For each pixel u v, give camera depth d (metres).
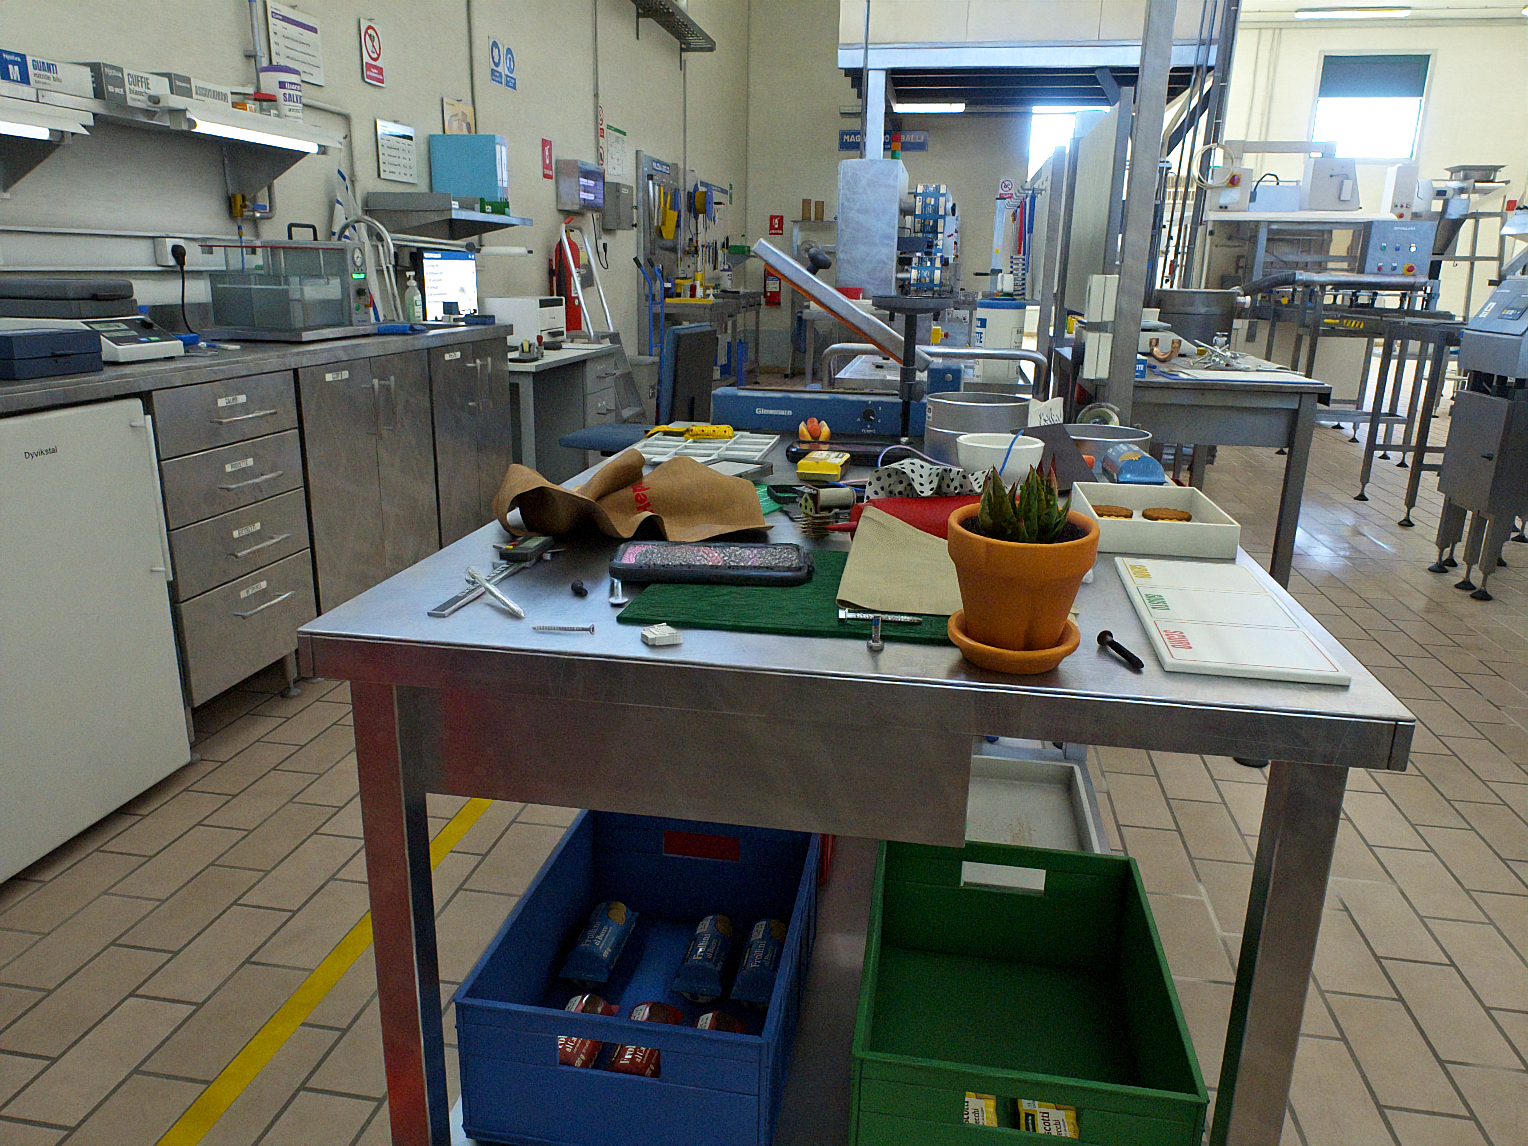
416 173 4.390
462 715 0.902
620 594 0.908
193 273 3.157
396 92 4.218
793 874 1.380
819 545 1.114
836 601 0.891
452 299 4.489
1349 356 8.108
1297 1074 1.589
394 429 3.128
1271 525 5.067
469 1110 1.064
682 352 4.104
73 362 2.068
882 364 2.953
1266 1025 0.813
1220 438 2.440
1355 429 7.647
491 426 3.888
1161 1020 1.078
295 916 1.921
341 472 2.934
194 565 2.375
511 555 1.009
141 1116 1.469
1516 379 3.768
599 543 1.105
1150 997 1.133
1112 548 1.108
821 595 0.931
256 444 2.562
